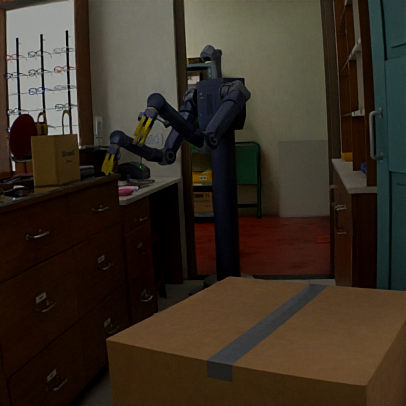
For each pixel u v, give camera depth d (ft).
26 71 13.125
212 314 4.604
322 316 4.385
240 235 18.392
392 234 5.516
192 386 3.750
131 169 12.054
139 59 12.742
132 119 12.959
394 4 4.978
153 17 12.551
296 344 3.840
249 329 4.200
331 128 12.467
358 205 6.204
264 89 21.461
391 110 5.280
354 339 3.841
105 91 12.991
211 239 17.968
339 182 8.967
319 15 20.681
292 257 14.935
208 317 4.533
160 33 12.572
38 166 6.703
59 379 6.212
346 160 10.313
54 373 6.140
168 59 12.619
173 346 3.930
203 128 10.982
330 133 12.645
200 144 9.188
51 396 6.023
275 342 3.906
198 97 11.083
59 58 12.924
